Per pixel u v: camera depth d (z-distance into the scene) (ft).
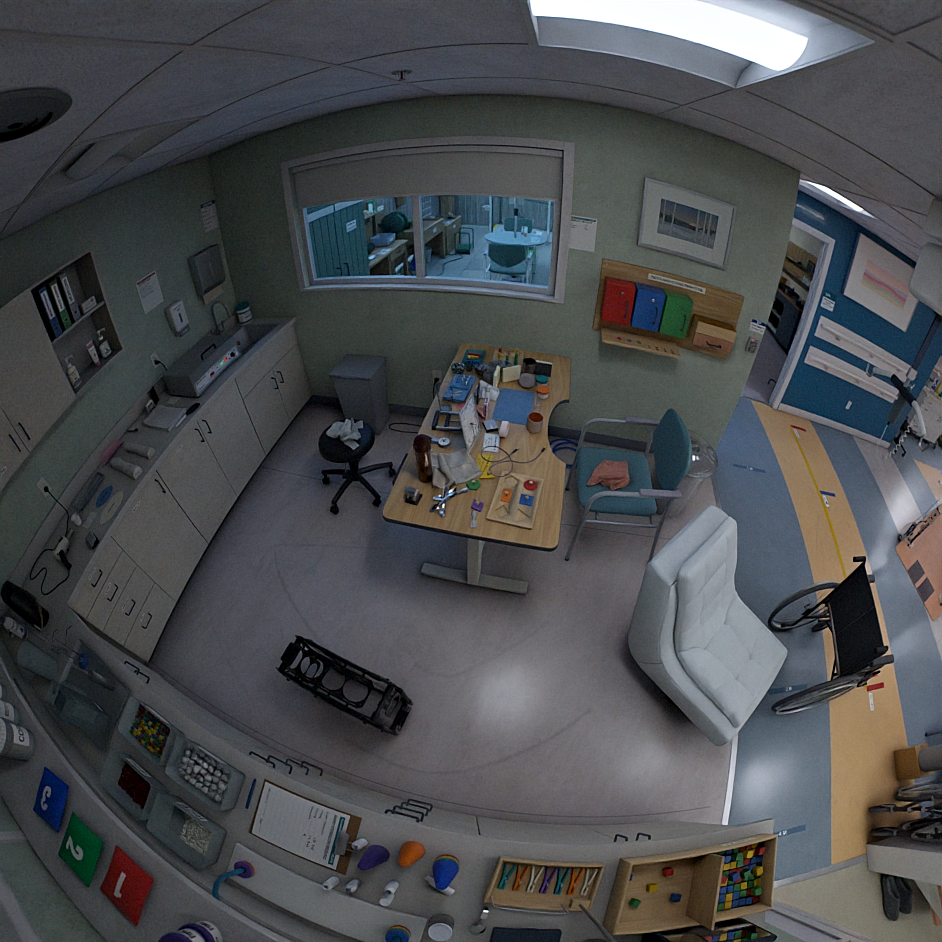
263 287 8.908
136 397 6.630
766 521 7.985
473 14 1.320
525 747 5.141
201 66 1.227
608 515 8.469
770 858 1.274
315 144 5.953
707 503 8.546
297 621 6.783
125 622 4.887
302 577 7.483
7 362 2.581
